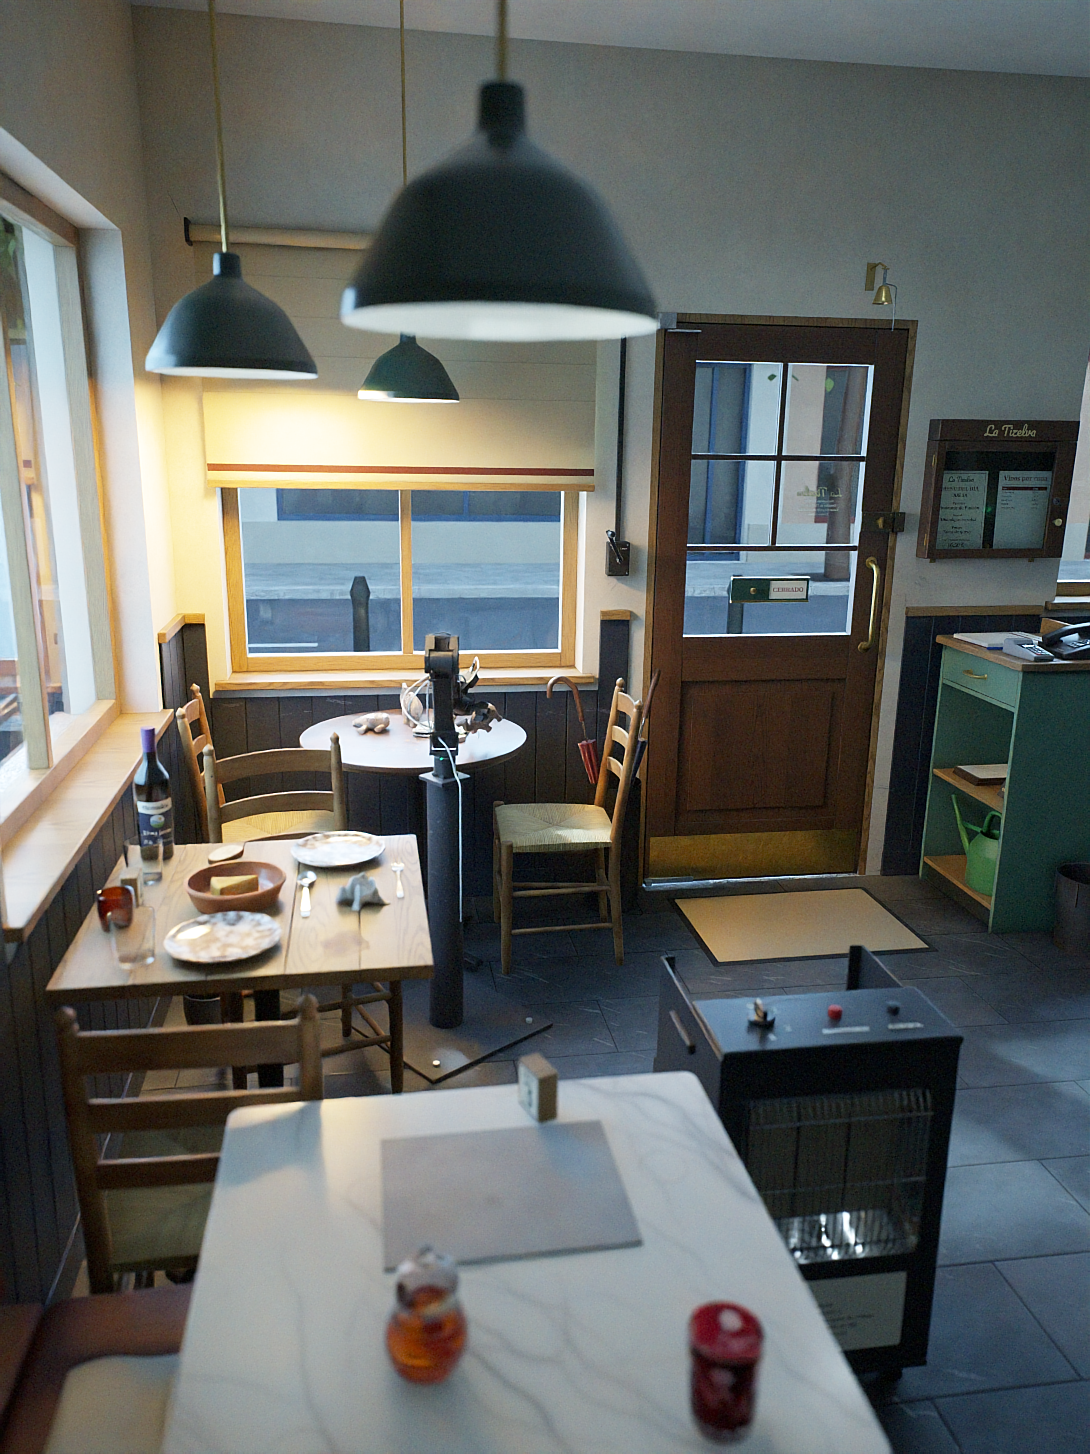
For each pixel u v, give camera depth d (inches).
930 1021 74.47
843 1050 71.51
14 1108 75.19
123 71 123.91
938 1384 80.75
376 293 37.19
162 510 138.26
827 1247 74.70
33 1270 78.87
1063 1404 79.45
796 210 147.63
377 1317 47.30
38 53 90.39
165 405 140.56
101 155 111.40
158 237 135.84
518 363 145.19
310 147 136.20
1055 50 139.79
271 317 76.16
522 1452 41.25
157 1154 76.43
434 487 146.73
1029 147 150.76
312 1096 64.40
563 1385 44.11
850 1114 72.32
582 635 157.25
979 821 172.25
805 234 148.58
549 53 138.09
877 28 132.60
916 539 161.89
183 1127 63.45
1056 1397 80.00
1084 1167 105.08
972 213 151.63
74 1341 60.01
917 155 148.53
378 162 137.84
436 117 137.70
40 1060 81.26
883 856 173.28
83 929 83.43
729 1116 71.49
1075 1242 95.28
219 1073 117.58
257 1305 47.88
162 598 136.48
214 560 146.16
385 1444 41.50
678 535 155.87
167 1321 61.34
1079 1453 75.75
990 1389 80.50
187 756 127.81
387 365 124.61
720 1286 49.32
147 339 132.05
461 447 146.47
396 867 95.99
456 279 35.74
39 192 101.41
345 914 86.62
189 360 73.70
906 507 160.42
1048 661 145.55
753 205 146.55
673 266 146.73
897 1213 74.78
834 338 152.74
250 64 133.03
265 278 137.96
